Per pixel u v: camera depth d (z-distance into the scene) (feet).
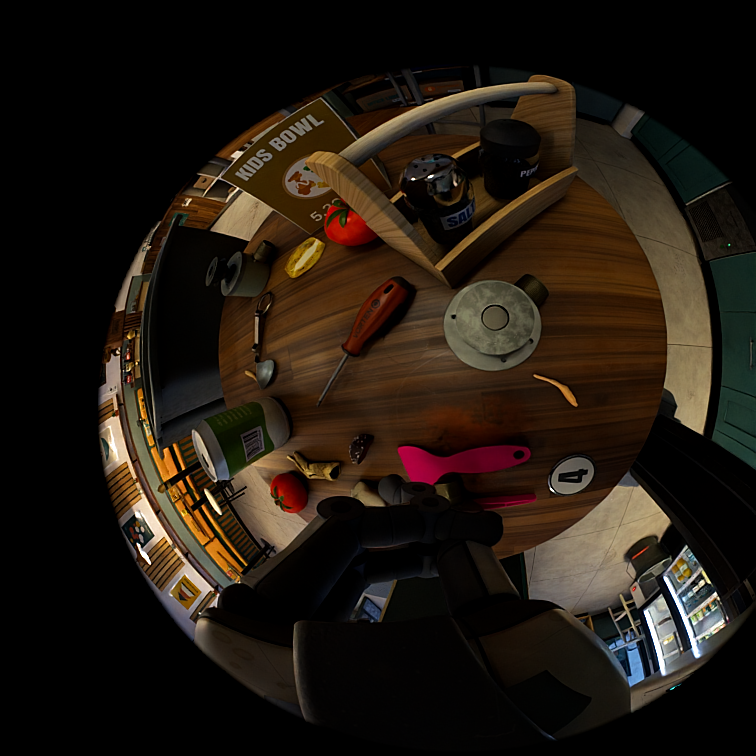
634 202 1.674
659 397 0.520
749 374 1.304
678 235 1.664
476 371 0.569
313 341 0.589
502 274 0.485
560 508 0.671
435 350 0.564
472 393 0.587
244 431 0.469
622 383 0.528
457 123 1.381
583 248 0.429
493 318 0.298
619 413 0.554
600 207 0.365
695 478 1.116
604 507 3.426
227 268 0.343
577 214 0.392
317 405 0.608
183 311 0.448
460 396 0.593
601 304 0.473
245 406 0.519
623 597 4.777
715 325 1.993
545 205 0.376
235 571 3.457
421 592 2.235
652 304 0.441
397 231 0.259
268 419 0.576
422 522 0.235
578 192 0.358
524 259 0.465
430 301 0.526
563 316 0.499
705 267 1.644
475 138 0.306
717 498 0.788
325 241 0.483
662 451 1.665
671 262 1.948
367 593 5.614
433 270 0.419
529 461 0.628
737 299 1.137
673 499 1.299
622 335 0.488
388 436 0.654
